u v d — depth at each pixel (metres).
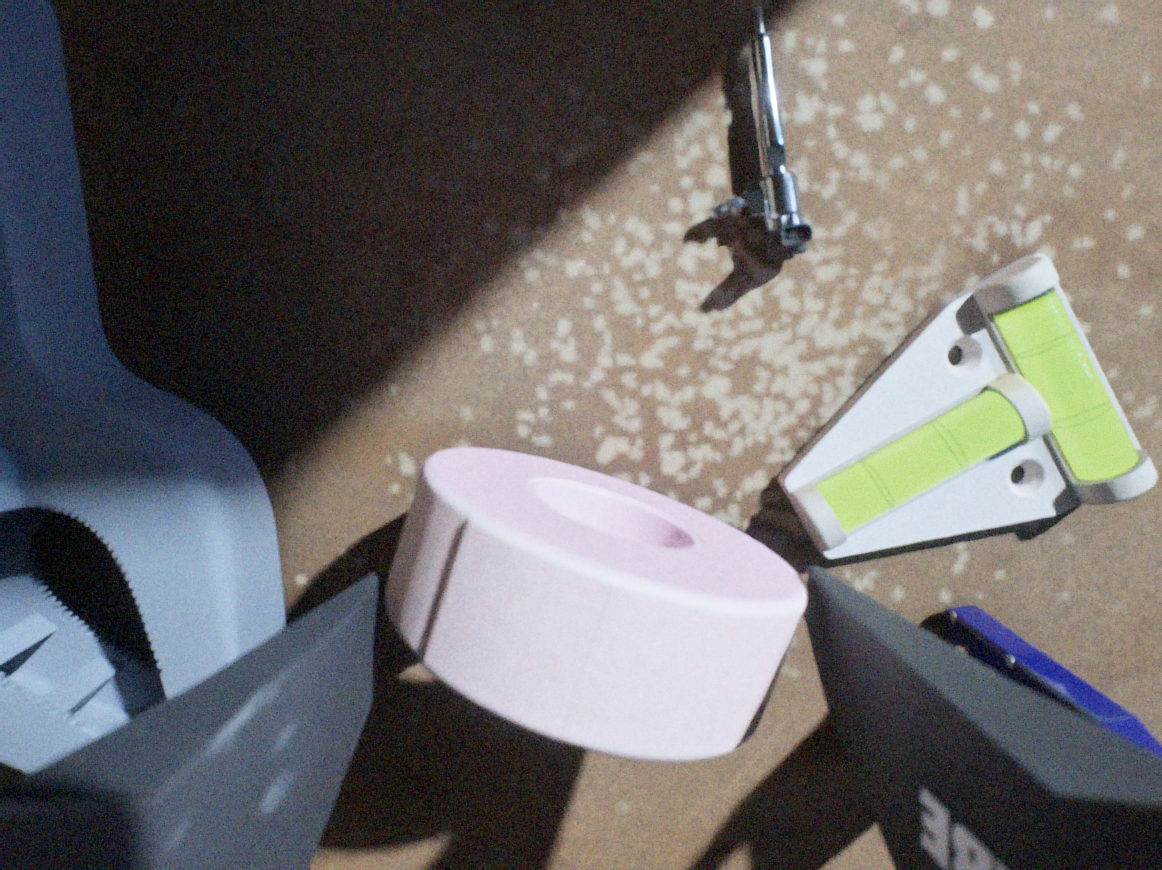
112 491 0.132
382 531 0.165
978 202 0.153
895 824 0.095
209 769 0.076
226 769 0.079
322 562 0.166
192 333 0.160
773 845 0.172
